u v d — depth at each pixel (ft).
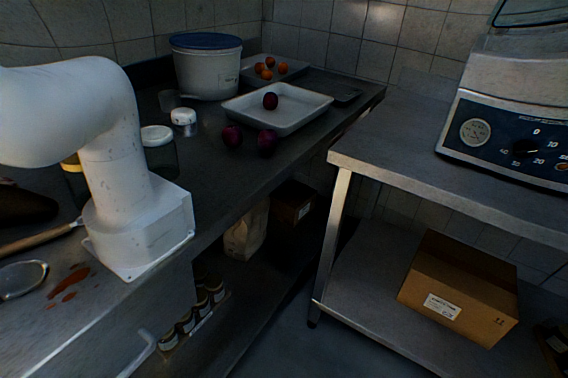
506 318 3.190
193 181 2.087
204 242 1.745
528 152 2.162
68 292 1.336
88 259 1.489
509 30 2.987
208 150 2.437
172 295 1.729
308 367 3.849
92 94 0.978
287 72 4.345
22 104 0.792
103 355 1.410
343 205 2.947
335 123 3.070
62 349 1.165
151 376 3.009
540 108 2.079
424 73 3.924
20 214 1.591
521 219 2.048
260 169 2.276
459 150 2.489
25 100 0.797
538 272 4.395
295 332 4.221
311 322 4.252
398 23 3.865
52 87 0.875
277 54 5.007
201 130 2.705
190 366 3.127
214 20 4.036
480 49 2.287
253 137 2.682
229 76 3.226
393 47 4.041
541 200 2.257
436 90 3.943
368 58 4.283
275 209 5.008
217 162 2.305
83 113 0.937
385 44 4.078
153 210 1.452
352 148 2.666
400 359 4.003
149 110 2.962
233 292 3.900
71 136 0.906
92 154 1.161
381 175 2.470
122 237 1.333
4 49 2.451
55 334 1.196
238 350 3.315
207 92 3.210
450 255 3.814
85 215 1.389
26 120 0.799
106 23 2.879
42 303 1.292
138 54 3.284
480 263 3.737
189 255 1.665
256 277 4.112
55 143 0.865
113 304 1.311
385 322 3.725
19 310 1.273
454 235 4.840
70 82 0.928
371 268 4.399
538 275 4.416
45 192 1.867
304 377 3.744
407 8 3.726
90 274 1.421
